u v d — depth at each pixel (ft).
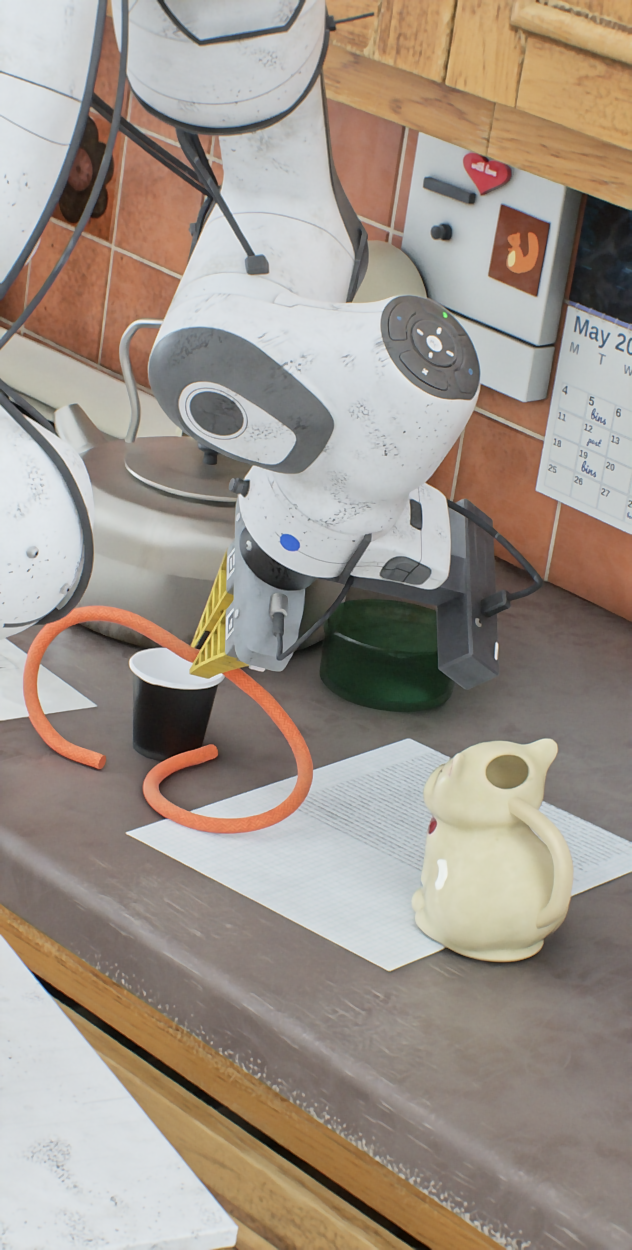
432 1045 5.901
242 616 6.446
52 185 4.837
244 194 6.193
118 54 9.179
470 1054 5.889
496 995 6.117
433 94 6.943
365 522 6.225
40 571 4.683
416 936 6.294
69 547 4.714
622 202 6.597
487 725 7.332
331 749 7.087
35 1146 5.259
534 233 8.002
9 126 4.714
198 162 6.098
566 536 8.189
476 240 8.158
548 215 7.965
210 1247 5.109
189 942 6.147
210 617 6.729
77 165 9.388
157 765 6.810
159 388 6.071
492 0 6.549
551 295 8.026
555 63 6.451
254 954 6.138
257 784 6.862
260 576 6.452
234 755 6.986
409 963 6.190
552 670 7.699
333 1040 5.868
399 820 6.783
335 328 5.982
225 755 6.979
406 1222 6.076
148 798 6.675
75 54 4.767
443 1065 5.837
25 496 4.642
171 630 7.420
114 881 6.344
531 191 7.994
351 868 6.537
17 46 4.692
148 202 9.183
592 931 6.426
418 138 8.254
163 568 7.364
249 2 5.361
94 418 8.889
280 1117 6.301
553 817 6.904
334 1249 6.027
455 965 6.209
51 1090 5.431
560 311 8.071
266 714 7.218
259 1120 6.350
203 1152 6.272
